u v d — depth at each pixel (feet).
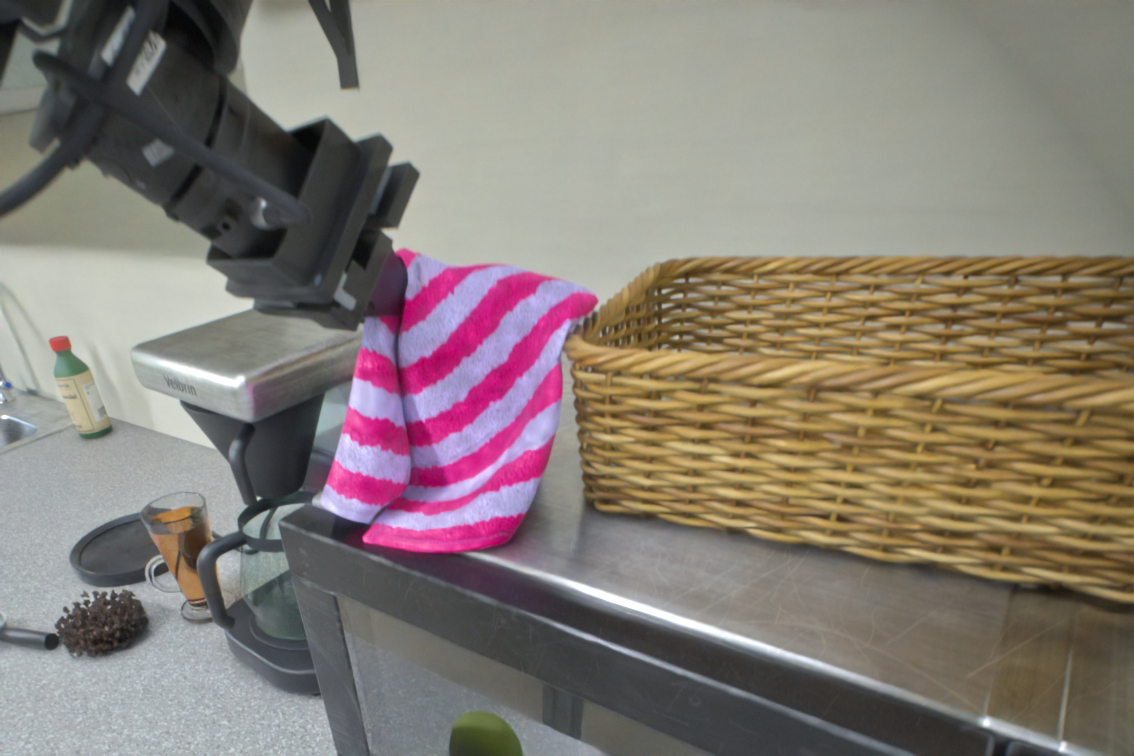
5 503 3.924
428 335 1.183
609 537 1.236
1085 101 1.380
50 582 3.165
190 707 2.387
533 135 2.085
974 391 0.863
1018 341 1.317
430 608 1.249
